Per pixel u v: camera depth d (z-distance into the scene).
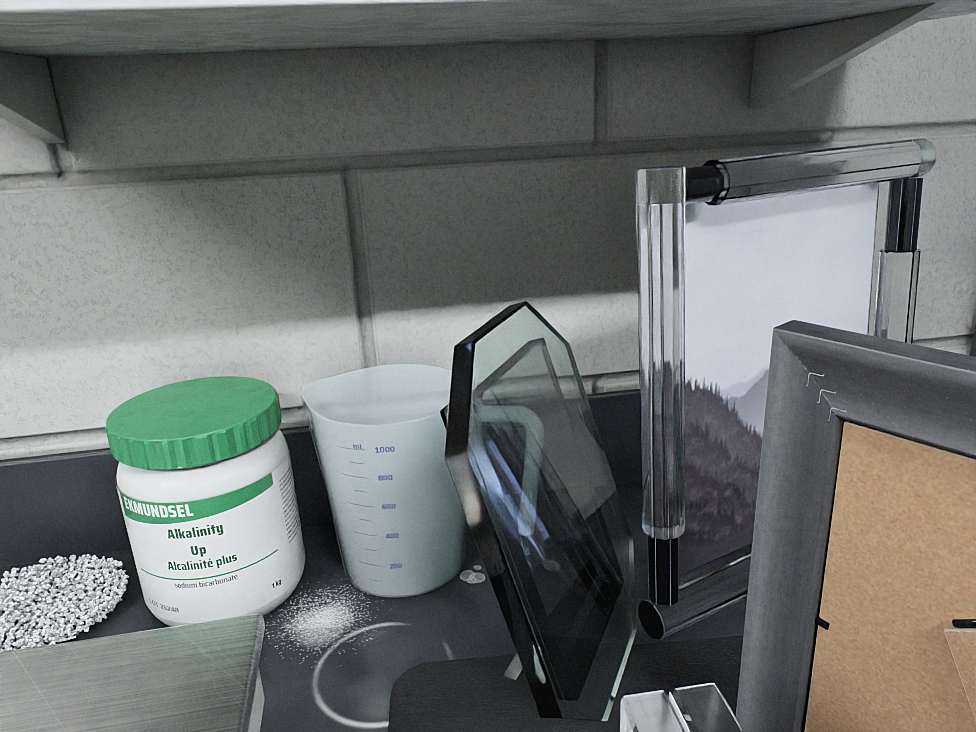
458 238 0.579
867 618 0.296
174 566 0.475
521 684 0.439
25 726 0.344
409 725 0.414
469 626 0.496
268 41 0.442
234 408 0.488
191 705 0.352
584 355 0.633
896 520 0.276
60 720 0.347
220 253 0.550
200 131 0.520
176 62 0.503
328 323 0.583
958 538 0.260
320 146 0.538
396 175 0.554
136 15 0.303
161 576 0.481
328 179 0.546
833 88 0.594
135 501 0.465
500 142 0.560
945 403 0.251
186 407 0.494
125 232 0.533
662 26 0.460
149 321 0.557
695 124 0.583
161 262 0.544
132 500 0.466
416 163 0.558
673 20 0.425
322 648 0.482
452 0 0.308
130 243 0.536
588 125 0.568
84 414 0.571
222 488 0.466
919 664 0.284
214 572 0.479
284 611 0.519
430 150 0.555
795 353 0.289
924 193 0.641
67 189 0.518
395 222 0.566
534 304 0.609
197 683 0.366
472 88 0.544
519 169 0.570
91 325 0.550
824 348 0.278
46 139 0.494
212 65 0.507
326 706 0.435
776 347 0.294
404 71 0.531
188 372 0.575
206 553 0.473
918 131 0.625
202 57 0.505
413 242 0.573
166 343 0.565
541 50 0.544
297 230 0.555
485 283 0.595
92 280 0.540
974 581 0.260
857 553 0.293
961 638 0.264
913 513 0.271
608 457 0.658
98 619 0.506
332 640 0.489
